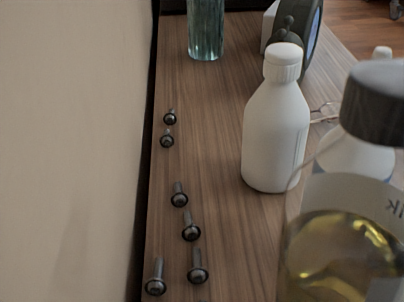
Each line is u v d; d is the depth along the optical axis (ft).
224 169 1.446
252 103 1.219
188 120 1.717
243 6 2.763
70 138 0.644
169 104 1.830
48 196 0.531
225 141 1.586
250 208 1.287
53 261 0.540
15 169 0.436
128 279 1.150
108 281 0.879
